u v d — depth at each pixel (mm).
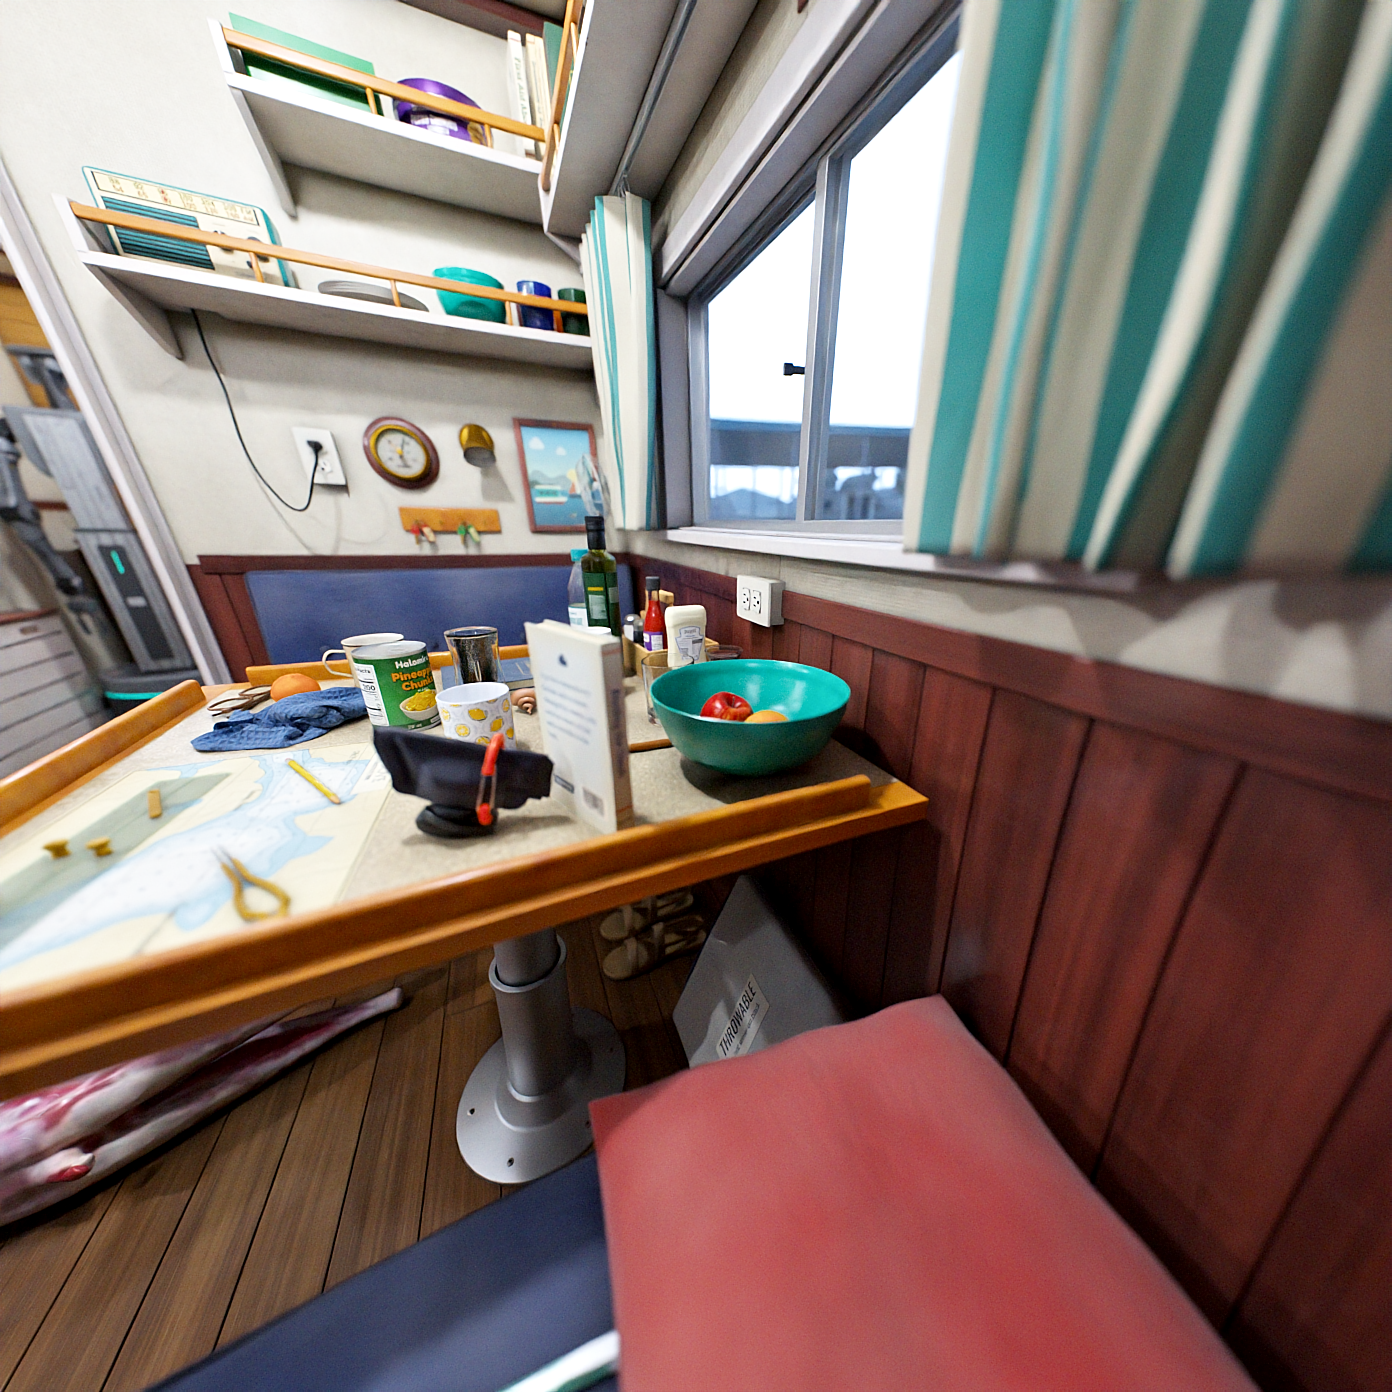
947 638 520
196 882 453
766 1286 321
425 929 393
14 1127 841
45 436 2341
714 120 815
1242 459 215
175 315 1190
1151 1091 427
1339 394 207
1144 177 277
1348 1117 331
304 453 1301
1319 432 211
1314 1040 337
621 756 461
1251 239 226
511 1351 387
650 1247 356
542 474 1518
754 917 976
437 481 1438
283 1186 900
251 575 1299
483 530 1502
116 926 411
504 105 1275
